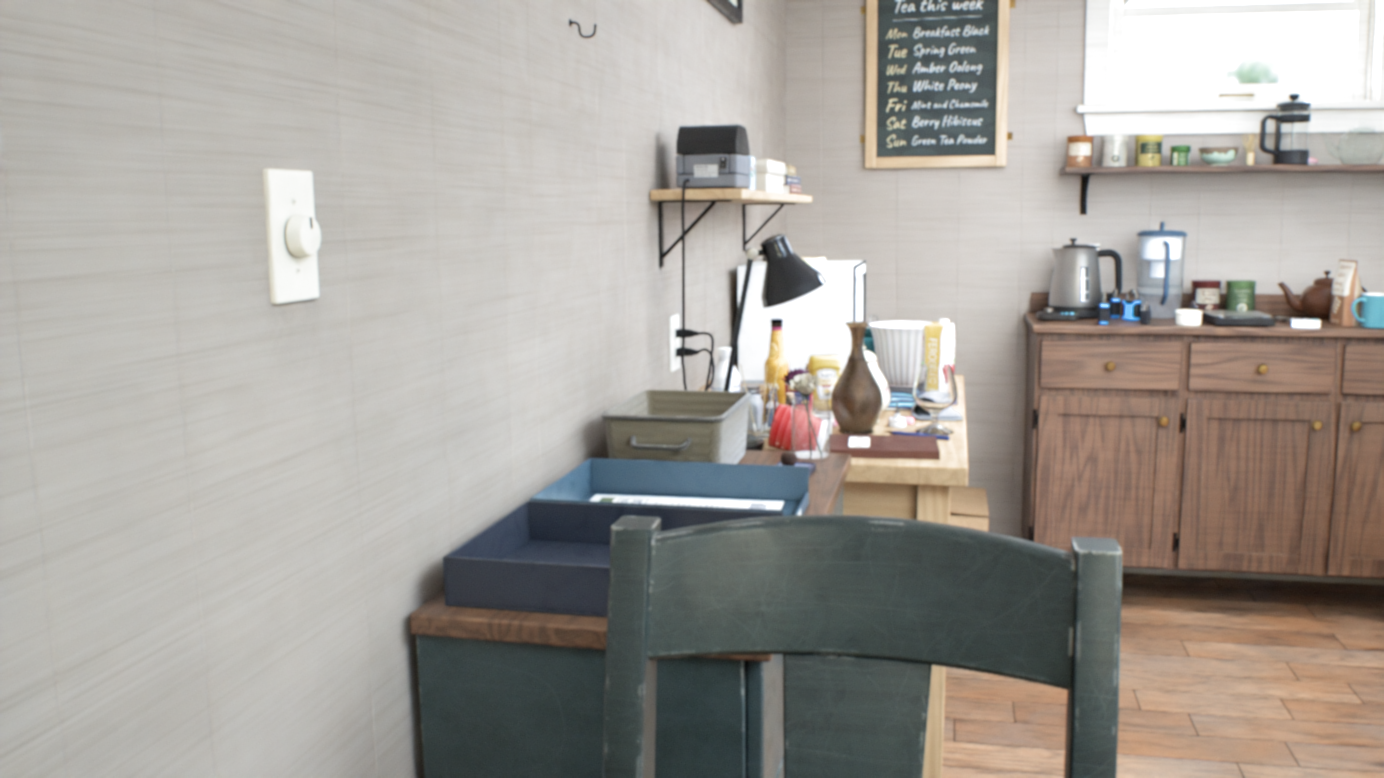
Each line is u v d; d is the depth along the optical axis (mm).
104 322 774
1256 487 3320
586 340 1816
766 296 2182
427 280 1260
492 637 1188
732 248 2992
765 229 3507
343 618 1098
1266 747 2565
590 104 1806
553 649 1186
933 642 859
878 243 3875
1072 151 3583
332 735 1081
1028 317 3620
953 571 853
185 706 867
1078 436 3413
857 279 3208
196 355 873
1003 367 3845
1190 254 3658
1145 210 3669
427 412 1268
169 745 848
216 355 897
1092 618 799
